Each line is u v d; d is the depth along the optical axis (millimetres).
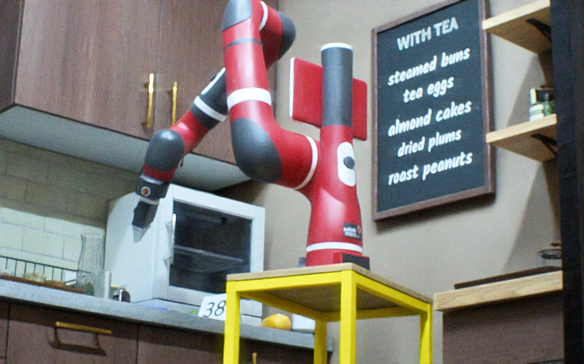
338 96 2949
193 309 3676
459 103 3399
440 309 2743
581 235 834
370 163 3677
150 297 3621
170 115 3795
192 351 3346
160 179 3162
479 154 3301
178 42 3874
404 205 3493
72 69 3588
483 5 3387
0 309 2988
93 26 3669
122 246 3799
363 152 3712
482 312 2679
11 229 3711
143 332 3253
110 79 3672
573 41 874
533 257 3110
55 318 3085
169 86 3815
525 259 3129
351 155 2918
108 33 3701
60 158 3878
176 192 3722
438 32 3521
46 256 3775
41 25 3546
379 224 3593
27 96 3468
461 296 2699
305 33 4055
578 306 876
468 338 2695
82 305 3098
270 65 3194
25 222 3749
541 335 2535
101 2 3706
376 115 3655
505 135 2963
